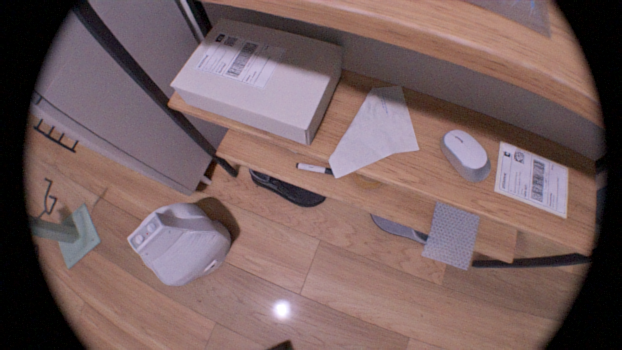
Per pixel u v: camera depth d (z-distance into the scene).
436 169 0.452
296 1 0.173
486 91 0.465
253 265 0.860
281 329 0.788
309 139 0.451
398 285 0.825
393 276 0.835
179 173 0.764
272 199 0.939
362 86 0.518
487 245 0.655
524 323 0.756
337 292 0.824
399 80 0.535
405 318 0.788
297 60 0.452
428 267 0.841
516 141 0.467
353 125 0.476
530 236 0.860
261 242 0.886
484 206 0.426
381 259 0.856
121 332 0.781
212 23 0.581
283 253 0.871
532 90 0.160
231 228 0.905
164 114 0.624
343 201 0.710
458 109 0.495
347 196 0.715
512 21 0.159
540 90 0.157
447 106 0.498
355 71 0.561
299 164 0.734
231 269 0.857
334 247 0.874
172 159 0.712
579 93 0.141
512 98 0.452
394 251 0.863
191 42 0.620
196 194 0.953
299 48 0.462
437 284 0.821
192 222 0.697
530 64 0.146
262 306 0.814
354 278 0.837
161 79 0.574
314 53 0.456
